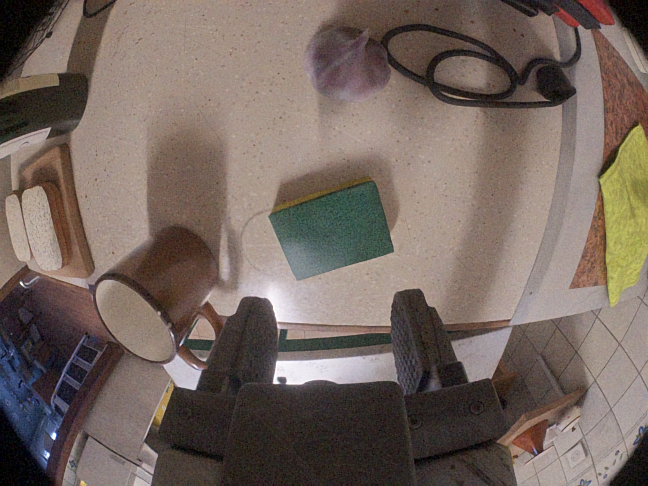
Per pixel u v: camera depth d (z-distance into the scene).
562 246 0.225
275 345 0.125
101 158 0.185
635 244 0.178
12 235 0.172
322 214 0.189
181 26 0.141
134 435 0.995
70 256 0.205
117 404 1.153
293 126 0.185
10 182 0.170
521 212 0.210
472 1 0.130
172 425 0.052
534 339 0.806
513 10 0.125
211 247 0.225
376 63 0.136
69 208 0.188
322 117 0.182
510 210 0.210
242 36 0.153
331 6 0.143
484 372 0.314
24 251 0.183
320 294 0.244
